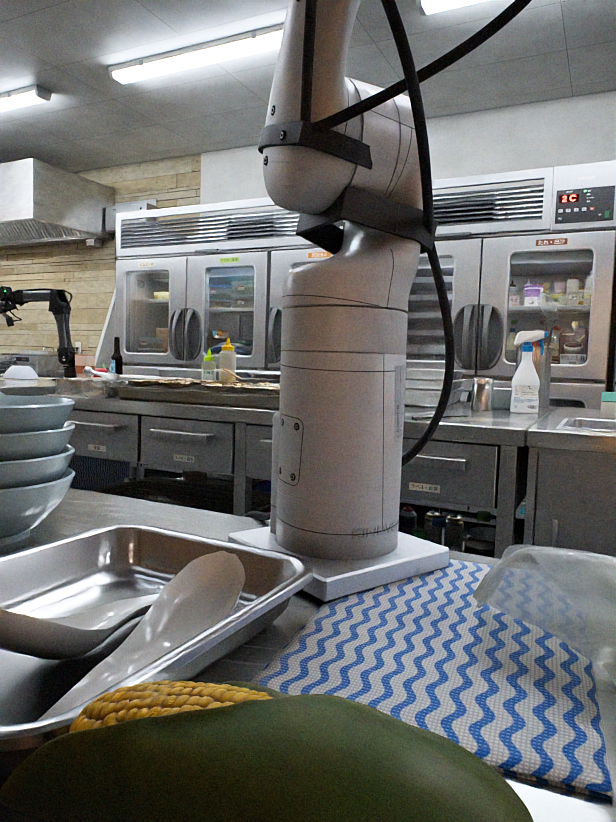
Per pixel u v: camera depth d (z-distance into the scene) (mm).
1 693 265
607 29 2977
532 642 328
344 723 148
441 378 1910
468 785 135
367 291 399
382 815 128
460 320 3251
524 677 291
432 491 1432
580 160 3723
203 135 4553
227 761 144
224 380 2180
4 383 2613
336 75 371
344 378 401
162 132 4519
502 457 1365
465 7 2832
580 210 2971
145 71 3434
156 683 186
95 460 2220
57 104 4074
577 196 2973
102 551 409
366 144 388
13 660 294
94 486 2280
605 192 2919
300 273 411
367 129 387
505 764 226
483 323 3146
